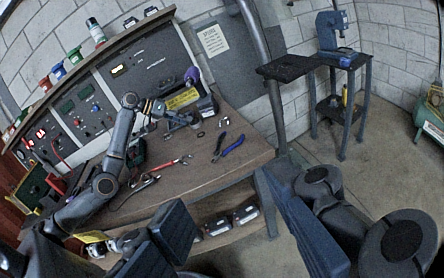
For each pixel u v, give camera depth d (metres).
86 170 0.856
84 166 0.893
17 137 0.795
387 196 0.467
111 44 0.623
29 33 0.636
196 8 0.796
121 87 0.803
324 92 1.199
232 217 0.919
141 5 0.743
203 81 0.861
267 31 0.899
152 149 0.691
